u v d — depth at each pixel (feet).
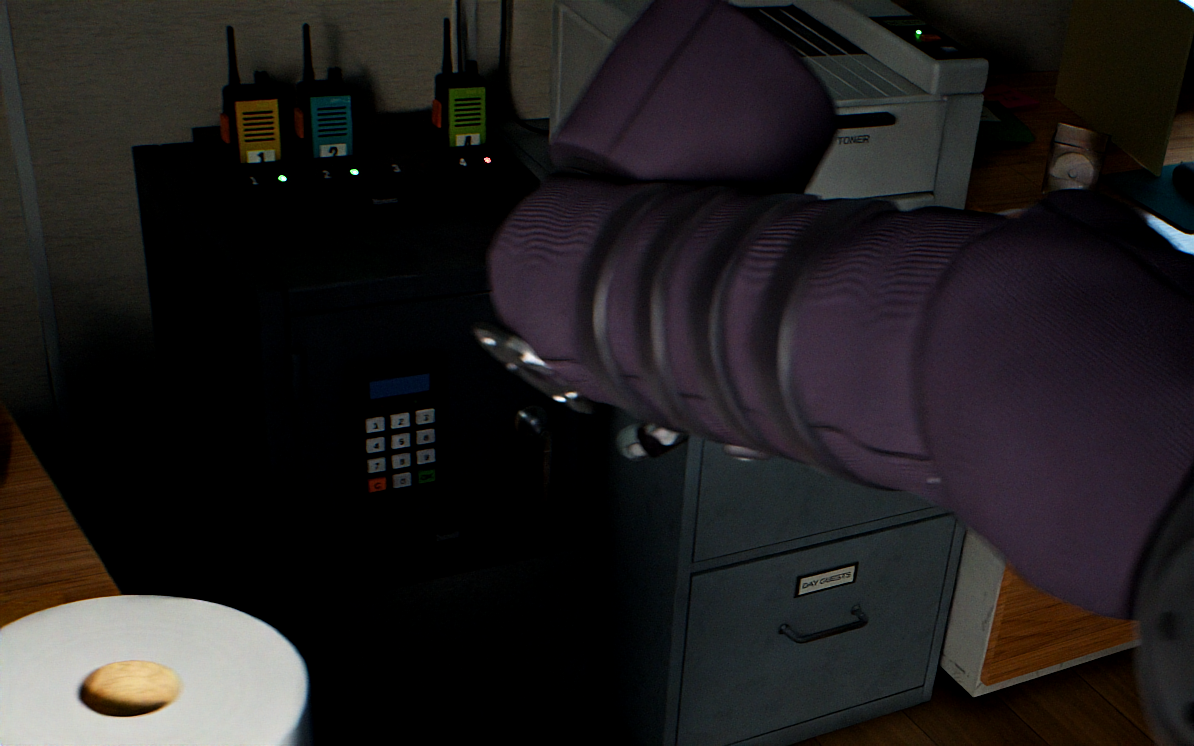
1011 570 8.348
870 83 7.018
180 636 2.526
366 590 7.178
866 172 7.013
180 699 2.423
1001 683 8.944
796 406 1.449
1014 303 1.233
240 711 2.428
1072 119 8.940
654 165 1.847
